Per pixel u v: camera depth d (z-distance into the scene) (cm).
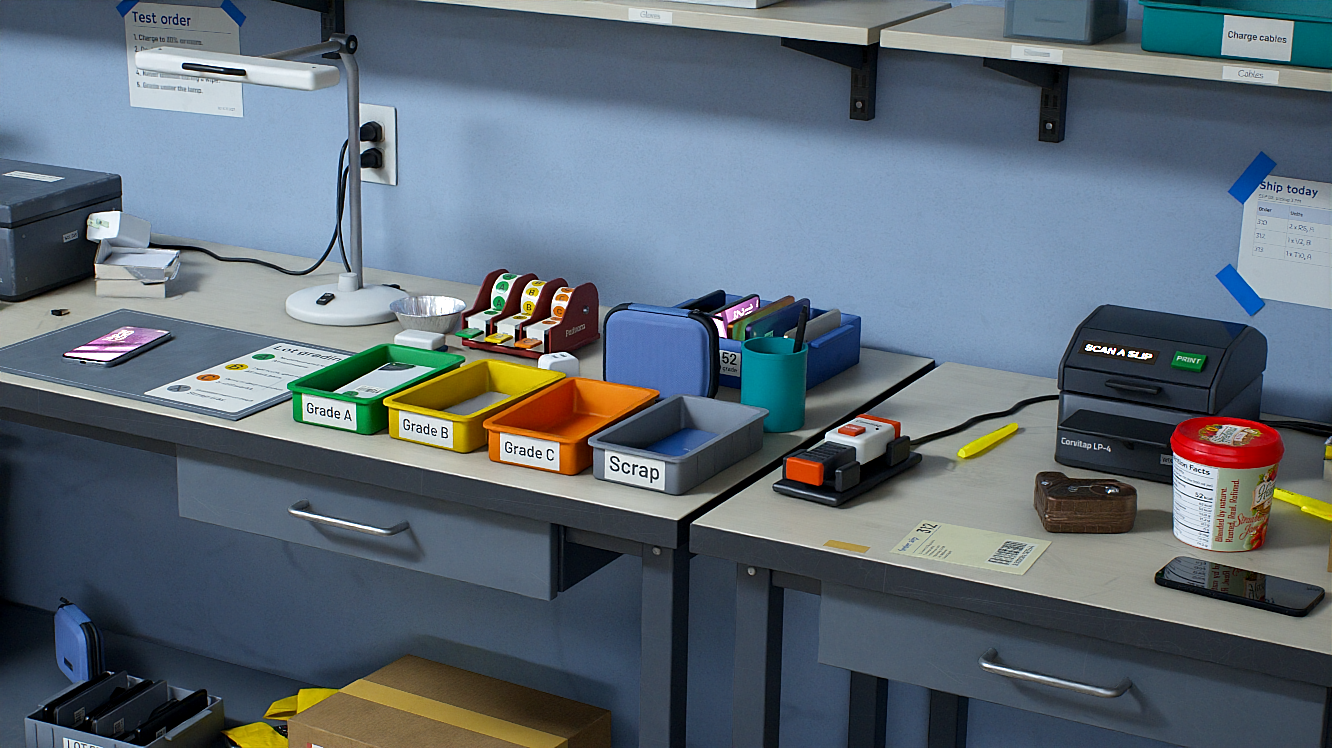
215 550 384.3
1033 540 249.7
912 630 246.9
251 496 285.6
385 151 348.5
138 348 307.3
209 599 387.5
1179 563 241.7
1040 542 249.2
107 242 340.2
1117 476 269.7
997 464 272.9
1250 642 226.3
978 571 241.2
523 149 337.7
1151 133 293.5
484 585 272.1
